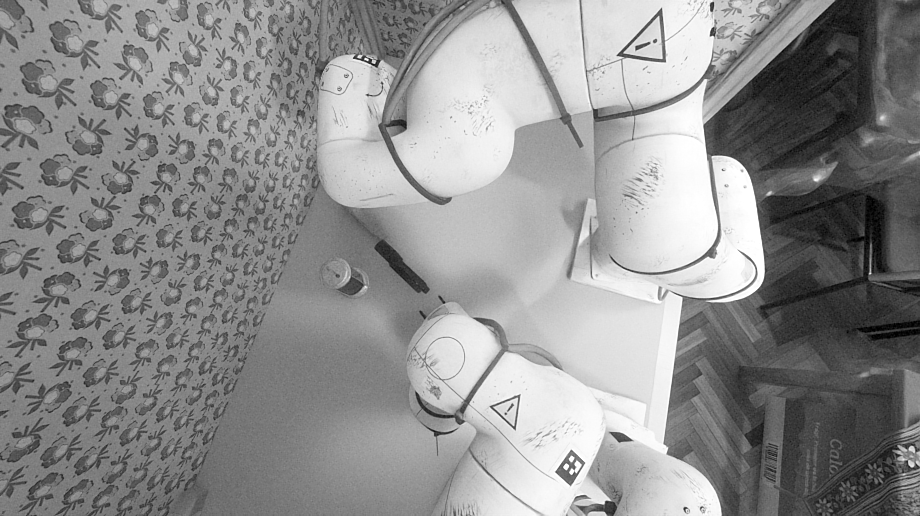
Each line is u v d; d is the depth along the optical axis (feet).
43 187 0.946
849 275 5.250
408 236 2.213
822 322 5.081
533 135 2.389
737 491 4.556
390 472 1.893
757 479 4.590
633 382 2.008
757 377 4.570
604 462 1.386
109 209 1.118
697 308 5.123
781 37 1.648
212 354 1.749
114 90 1.046
